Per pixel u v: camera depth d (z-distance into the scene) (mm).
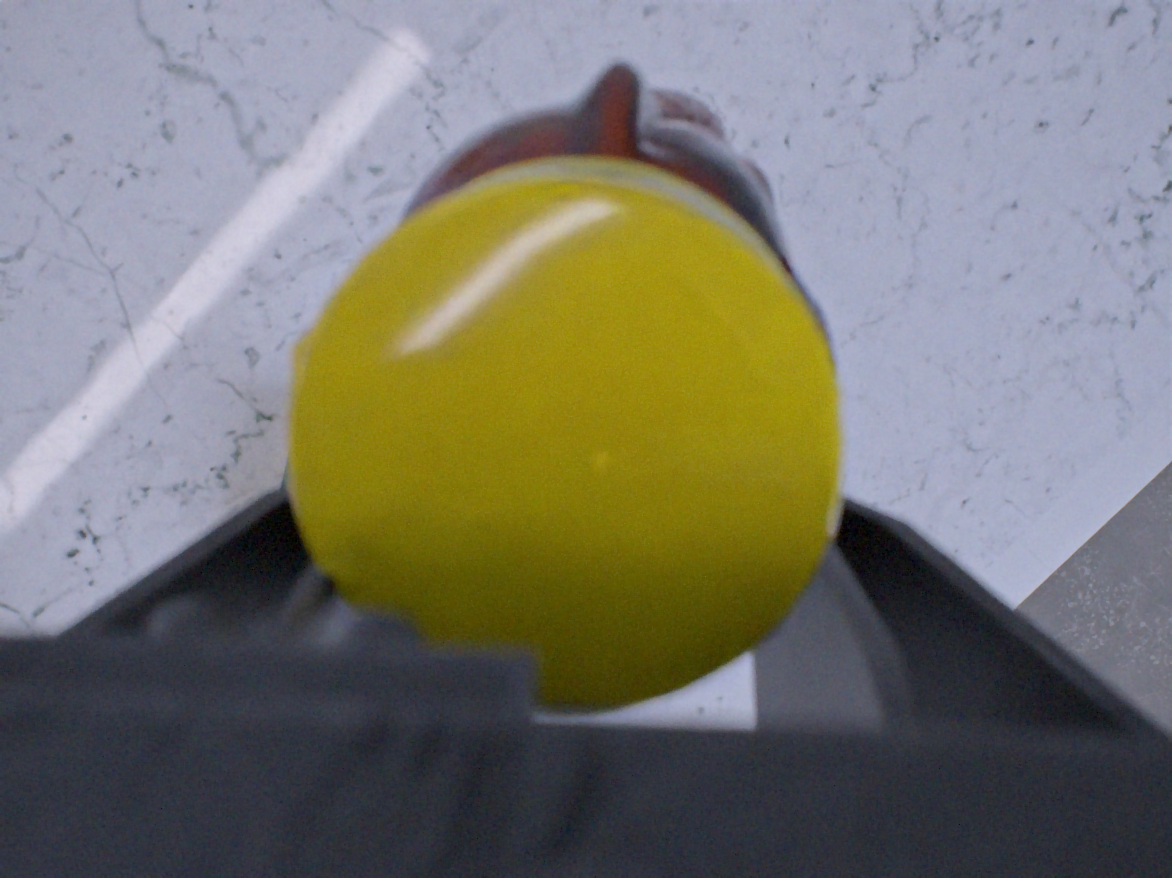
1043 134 443
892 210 444
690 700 497
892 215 445
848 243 446
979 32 428
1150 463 494
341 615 76
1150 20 435
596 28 411
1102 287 464
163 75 397
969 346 465
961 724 90
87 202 407
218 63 398
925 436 474
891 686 64
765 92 425
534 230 64
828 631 76
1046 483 488
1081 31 433
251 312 425
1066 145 445
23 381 422
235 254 418
